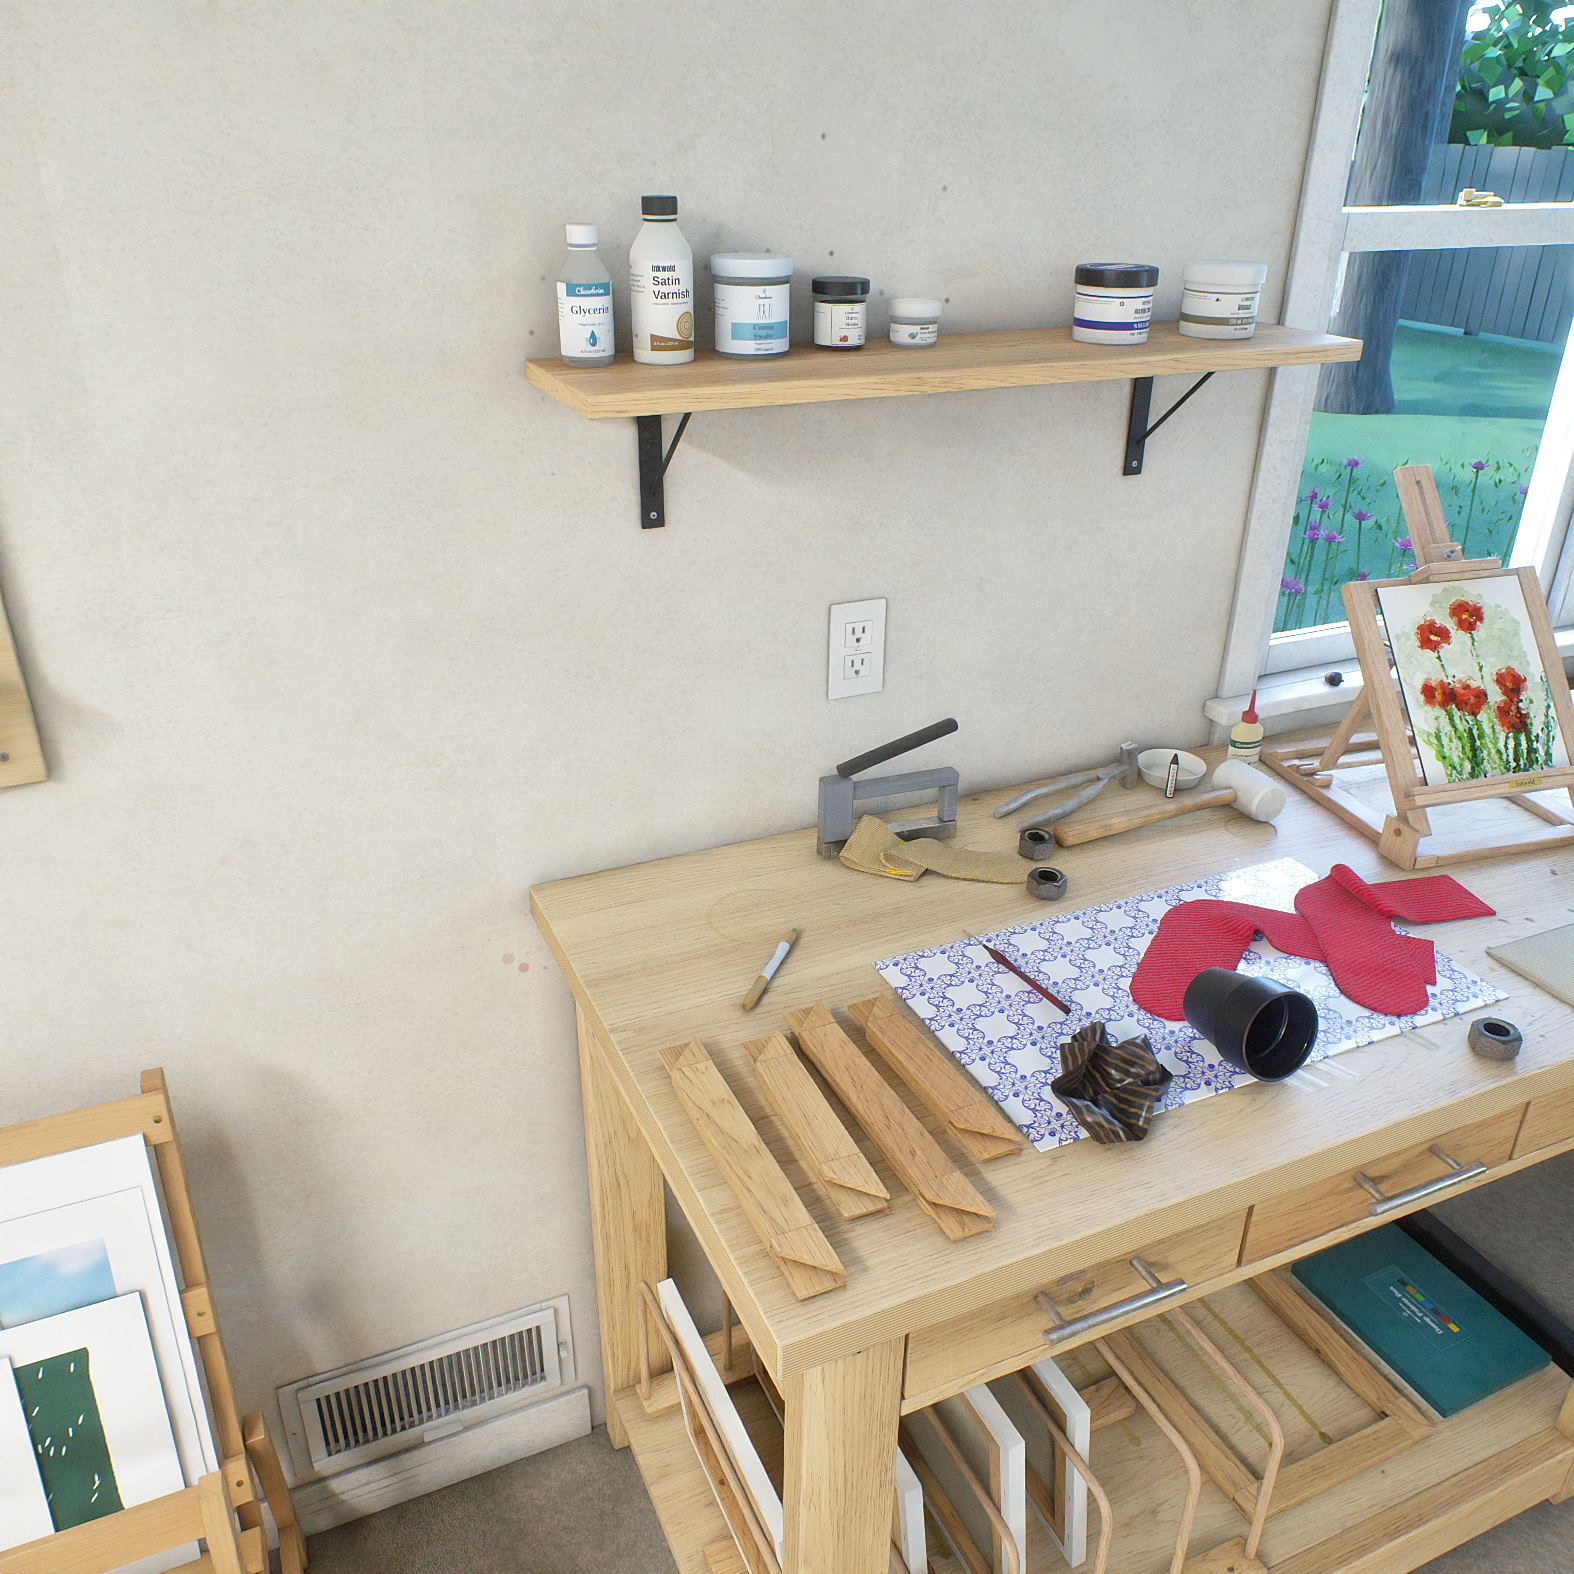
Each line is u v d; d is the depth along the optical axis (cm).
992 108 133.3
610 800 148.4
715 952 136.9
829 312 128.2
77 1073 136.0
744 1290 98.4
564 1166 167.7
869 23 125.0
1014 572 158.1
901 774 154.6
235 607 123.5
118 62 103.0
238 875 134.3
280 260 113.2
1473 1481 170.2
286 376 117.1
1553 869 153.4
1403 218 164.1
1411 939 138.8
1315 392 169.8
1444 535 162.5
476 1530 176.0
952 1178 105.3
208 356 114.0
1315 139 149.1
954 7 127.6
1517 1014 128.4
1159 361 130.0
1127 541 163.1
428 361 121.4
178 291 111.1
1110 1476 170.5
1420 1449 174.3
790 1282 97.1
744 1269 99.3
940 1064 117.9
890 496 147.0
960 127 132.8
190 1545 133.8
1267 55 143.4
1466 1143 129.1
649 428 132.0
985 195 136.9
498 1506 179.1
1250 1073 116.0
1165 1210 105.6
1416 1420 176.0
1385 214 162.7
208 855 132.2
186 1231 130.9
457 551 129.8
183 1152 144.8
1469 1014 128.3
